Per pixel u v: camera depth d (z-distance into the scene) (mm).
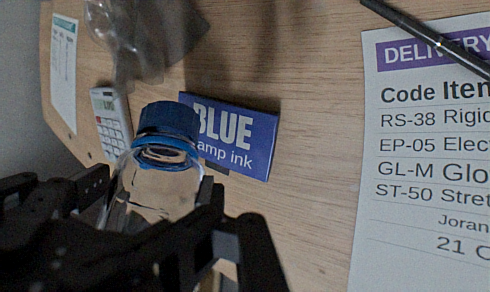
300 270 113
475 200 56
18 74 659
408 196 83
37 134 662
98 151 368
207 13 233
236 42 206
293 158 151
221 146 185
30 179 79
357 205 104
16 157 577
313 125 146
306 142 147
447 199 66
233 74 204
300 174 143
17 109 629
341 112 133
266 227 52
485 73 64
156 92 272
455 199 63
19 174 81
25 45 698
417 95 97
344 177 118
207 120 200
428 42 92
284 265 124
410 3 109
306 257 115
